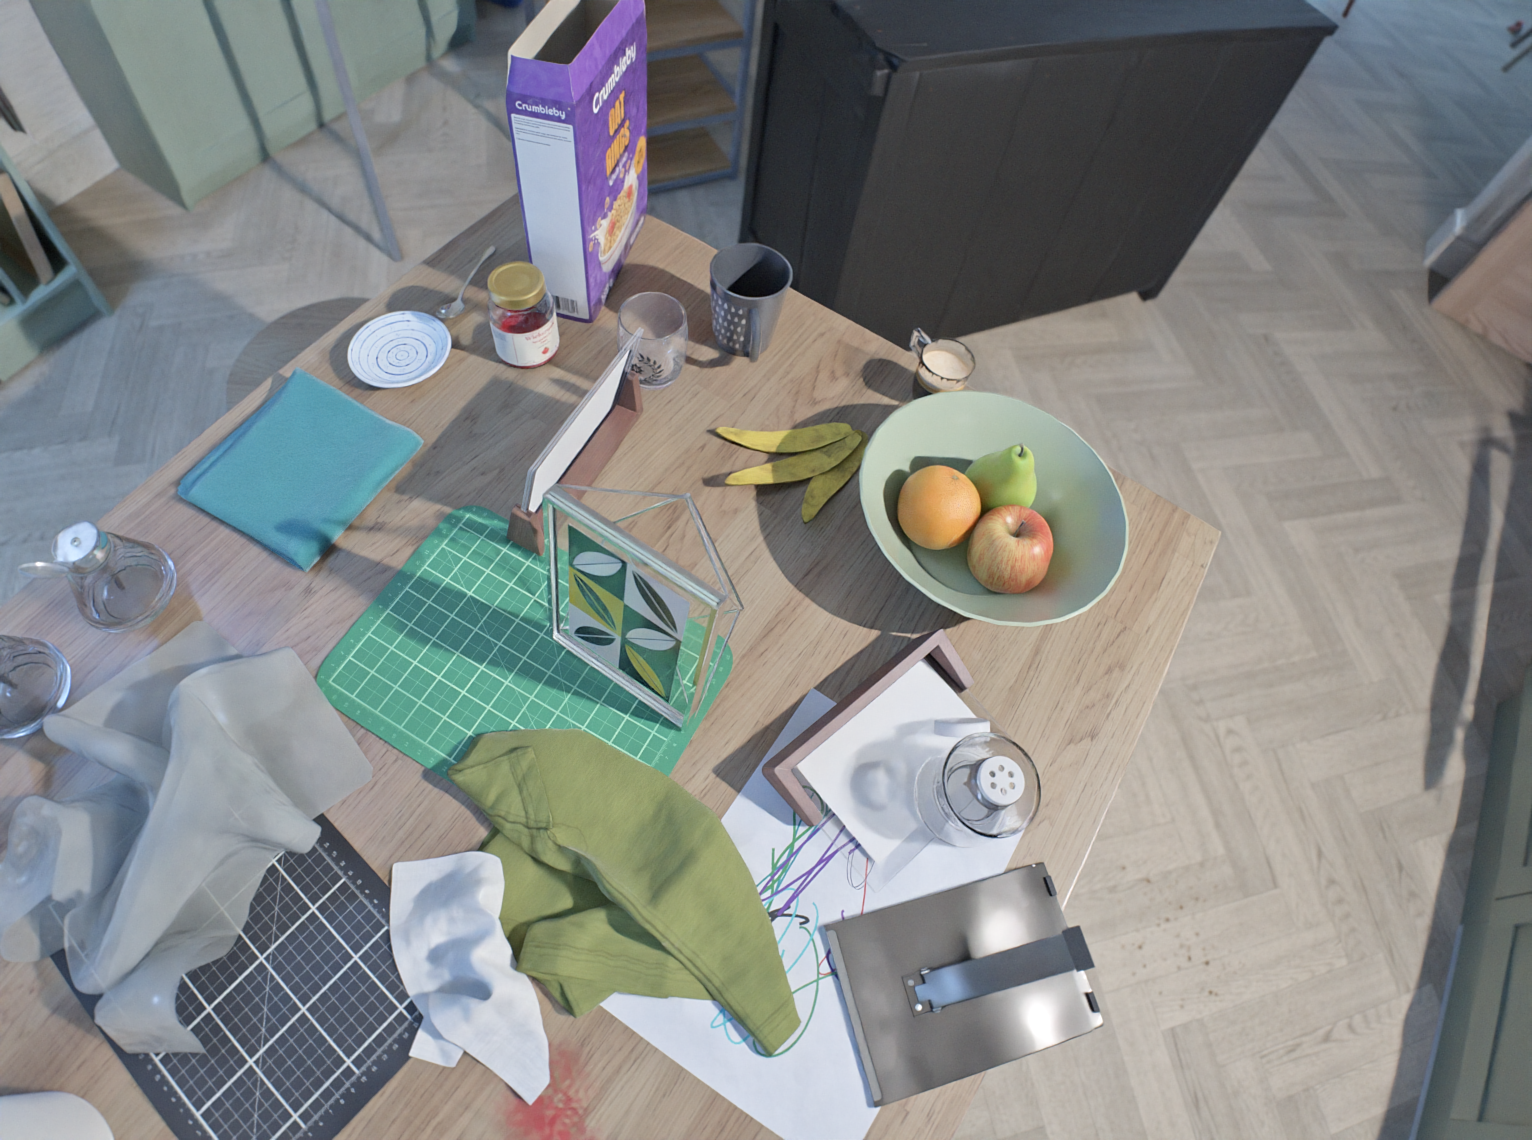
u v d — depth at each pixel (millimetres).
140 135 1989
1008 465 723
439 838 613
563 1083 541
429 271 902
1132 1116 1328
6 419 1784
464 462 782
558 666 689
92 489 1719
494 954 557
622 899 571
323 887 583
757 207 2028
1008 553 703
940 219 1687
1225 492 2039
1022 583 721
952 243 1771
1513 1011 1238
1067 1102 1333
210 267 2080
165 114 1934
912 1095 554
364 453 760
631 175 864
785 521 785
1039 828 664
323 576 709
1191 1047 1392
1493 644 1898
